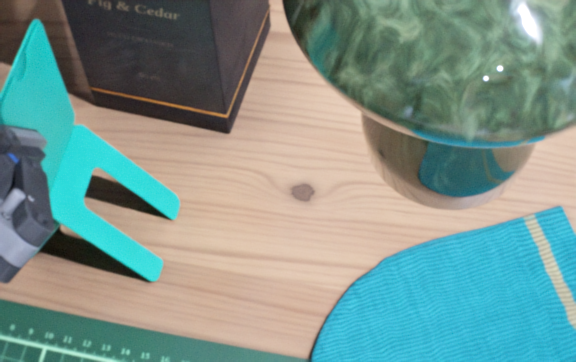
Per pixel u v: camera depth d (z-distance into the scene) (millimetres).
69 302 489
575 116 375
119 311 486
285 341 475
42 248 506
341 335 471
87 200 520
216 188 521
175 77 504
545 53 361
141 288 492
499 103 366
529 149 484
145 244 505
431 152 466
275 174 524
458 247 494
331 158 528
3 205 318
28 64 399
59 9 591
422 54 365
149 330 477
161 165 530
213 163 529
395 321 475
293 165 527
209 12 451
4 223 309
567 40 362
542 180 517
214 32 464
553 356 462
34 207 319
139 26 474
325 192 517
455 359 463
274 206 514
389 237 502
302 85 554
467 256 491
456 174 472
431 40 364
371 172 523
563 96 368
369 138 495
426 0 366
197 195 519
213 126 535
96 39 493
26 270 499
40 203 327
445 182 476
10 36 581
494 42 360
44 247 506
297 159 529
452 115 372
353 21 376
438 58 363
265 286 491
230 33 491
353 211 511
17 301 490
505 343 467
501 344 466
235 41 504
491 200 502
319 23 389
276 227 508
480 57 361
